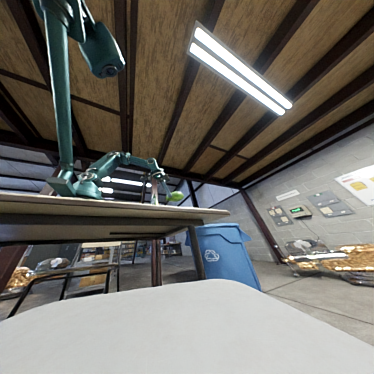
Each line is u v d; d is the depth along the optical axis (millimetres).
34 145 1552
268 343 92
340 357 78
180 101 1165
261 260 2512
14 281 1418
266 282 1218
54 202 230
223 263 995
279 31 874
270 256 2362
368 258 1011
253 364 78
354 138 1567
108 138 1645
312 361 77
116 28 760
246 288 193
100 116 1374
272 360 79
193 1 769
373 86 1288
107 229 500
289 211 2049
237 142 1856
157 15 806
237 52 988
